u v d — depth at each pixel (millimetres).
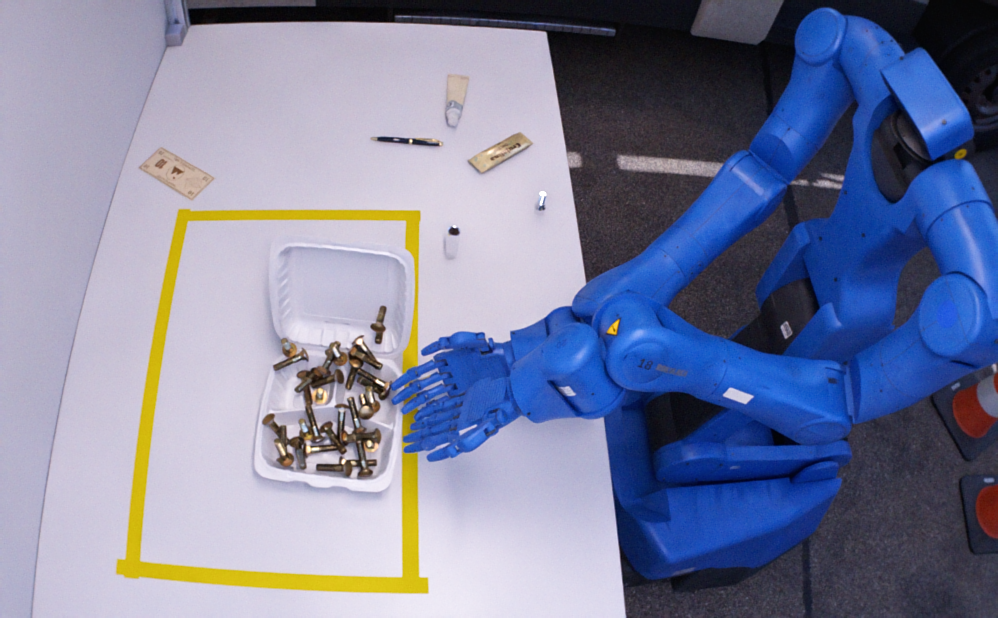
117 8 1159
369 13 2815
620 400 861
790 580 1831
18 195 874
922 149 779
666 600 1774
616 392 860
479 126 1451
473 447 864
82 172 1102
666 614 1755
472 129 1444
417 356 1171
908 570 1872
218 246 1230
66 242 1057
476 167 1380
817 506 1564
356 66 1505
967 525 1952
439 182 1361
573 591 1008
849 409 902
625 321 833
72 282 1090
